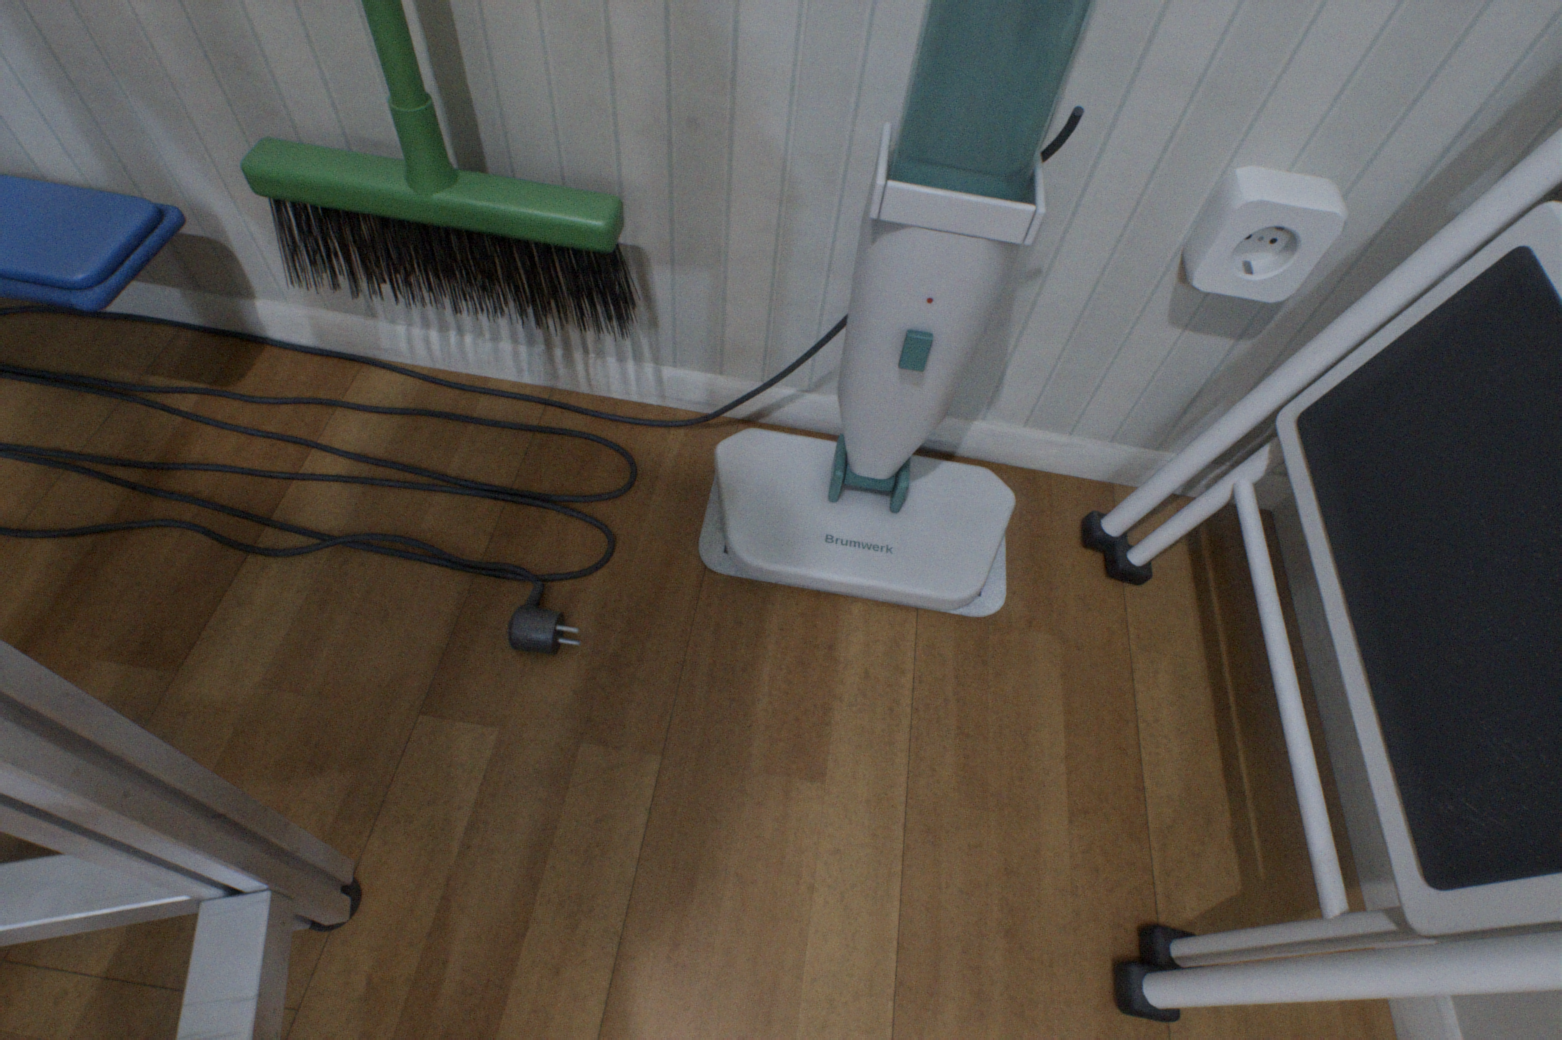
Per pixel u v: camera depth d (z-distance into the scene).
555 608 0.711
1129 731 0.699
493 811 0.615
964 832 0.639
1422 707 0.439
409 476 0.772
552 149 0.631
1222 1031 0.580
